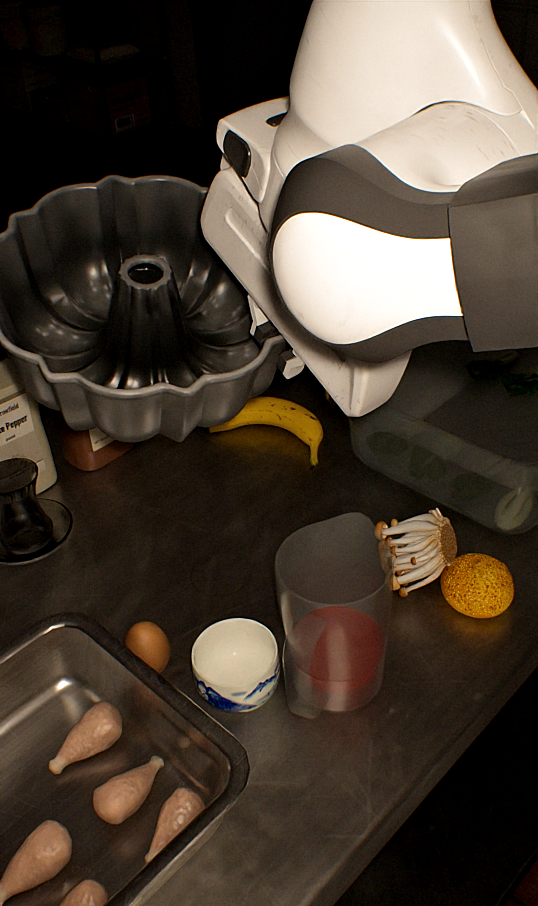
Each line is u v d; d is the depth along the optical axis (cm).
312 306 40.9
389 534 89.3
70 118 496.4
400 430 106.0
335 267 38.9
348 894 130.9
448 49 42.0
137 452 110.1
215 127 471.9
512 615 84.5
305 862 66.3
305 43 45.9
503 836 136.5
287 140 50.7
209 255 81.4
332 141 47.4
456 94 43.0
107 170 479.3
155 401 63.9
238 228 63.2
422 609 85.9
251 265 63.5
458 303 36.4
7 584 92.6
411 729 75.0
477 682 78.5
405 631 83.8
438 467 101.1
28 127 556.6
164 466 107.4
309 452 107.7
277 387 120.1
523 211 32.6
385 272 37.7
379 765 72.4
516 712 154.5
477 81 42.2
